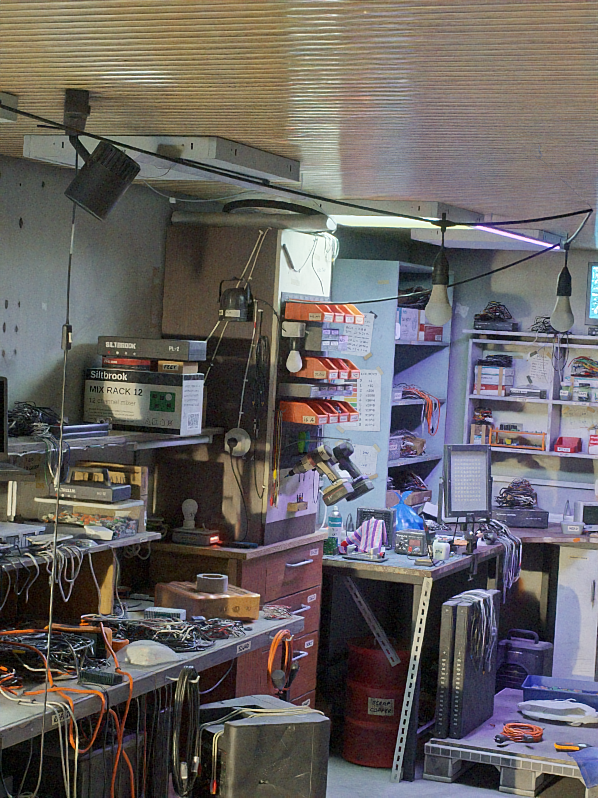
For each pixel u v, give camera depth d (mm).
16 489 5325
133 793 4677
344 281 7939
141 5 2622
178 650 5083
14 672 4480
